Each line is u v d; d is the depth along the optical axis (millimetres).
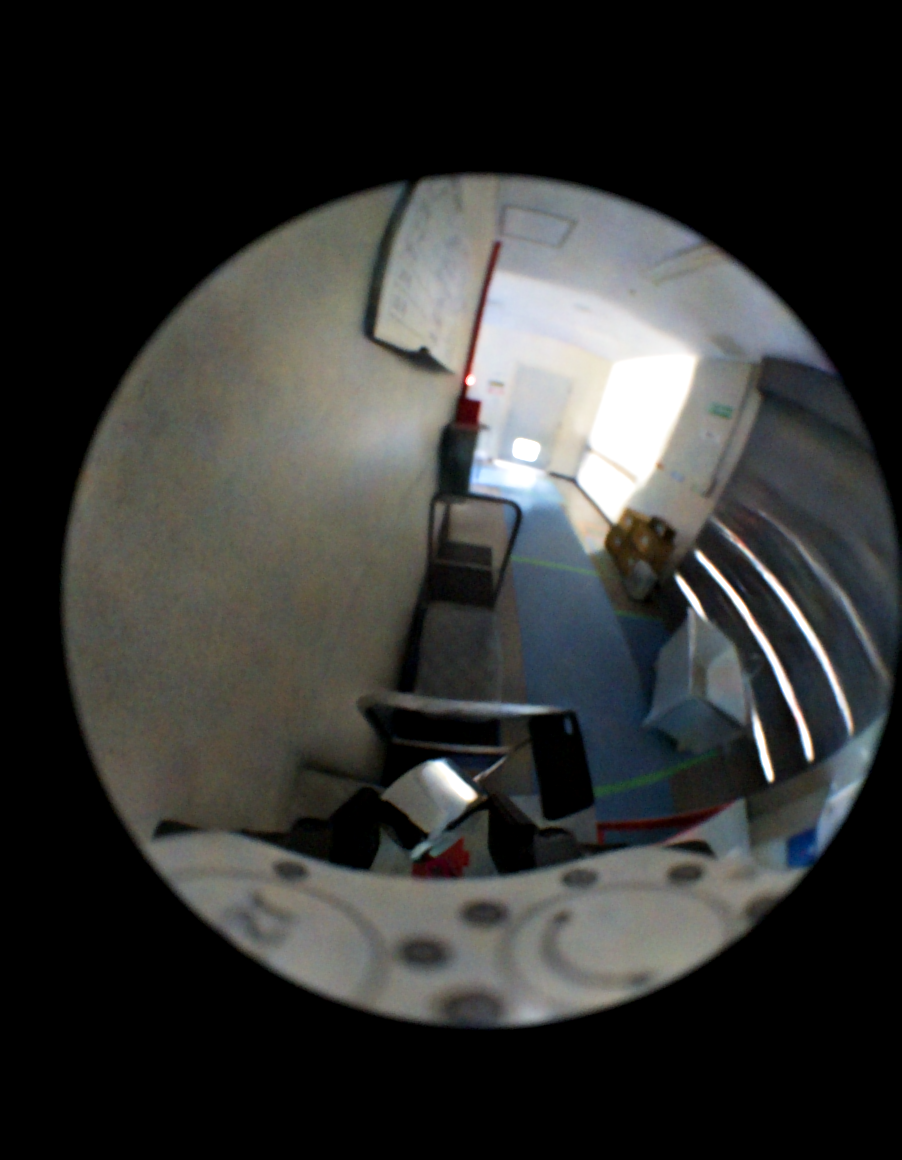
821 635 508
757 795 633
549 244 456
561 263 666
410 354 357
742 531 1210
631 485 2831
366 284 134
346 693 463
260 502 169
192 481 82
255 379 97
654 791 914
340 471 316
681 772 988
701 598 1645
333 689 397
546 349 2859
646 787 935
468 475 1547
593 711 1257
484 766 848
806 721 480
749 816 596
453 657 956
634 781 964
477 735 933
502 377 3314
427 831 58
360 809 59
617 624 1812
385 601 734
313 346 139
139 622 52
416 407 612
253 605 184
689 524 1863
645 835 733
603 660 1533
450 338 658
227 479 118
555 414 3758
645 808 847
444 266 261
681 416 1729
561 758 323
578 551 2500
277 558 216
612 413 3149
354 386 261
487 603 1475
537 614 1725
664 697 1091
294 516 233
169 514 69
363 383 281
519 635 1568
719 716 777
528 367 3142
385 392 373
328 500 305
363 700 345
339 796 239
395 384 403
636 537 2246
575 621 1746
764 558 1016
